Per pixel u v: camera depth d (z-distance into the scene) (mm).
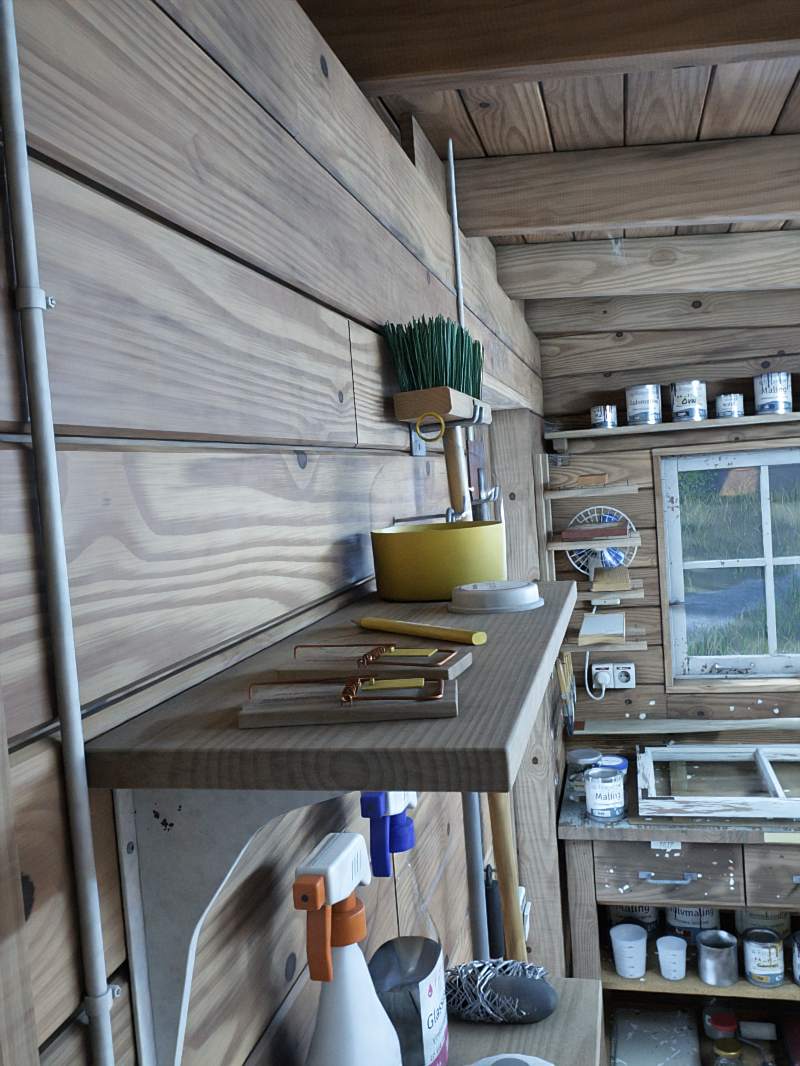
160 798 442
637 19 901
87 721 425
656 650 2984
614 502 2981
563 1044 789
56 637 392
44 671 392
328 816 733
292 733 404
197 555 537
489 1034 811
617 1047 2786
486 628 634
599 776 2554
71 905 401
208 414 563
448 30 945
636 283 2176
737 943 2747
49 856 388
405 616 716
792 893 2409
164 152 524
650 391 2779
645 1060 2720
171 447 521
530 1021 819
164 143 524
